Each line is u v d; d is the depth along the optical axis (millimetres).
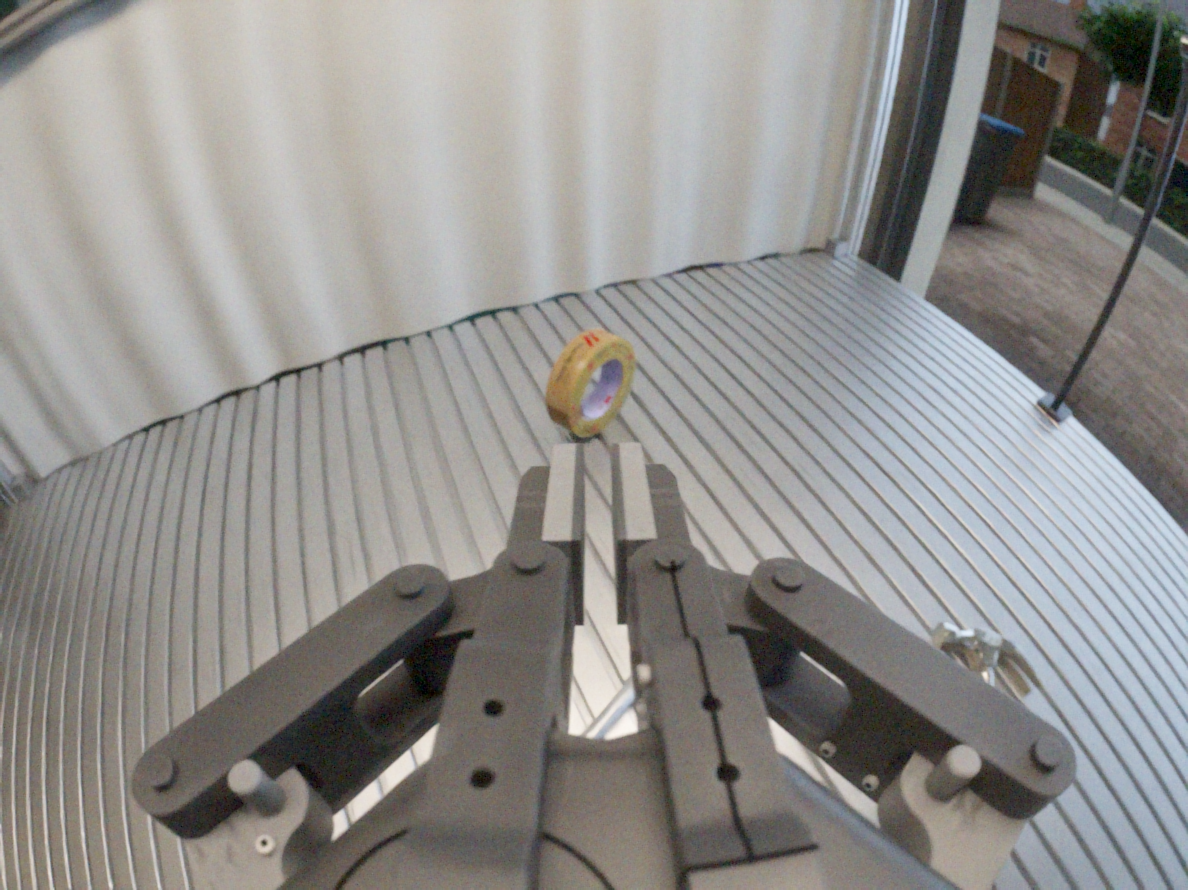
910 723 58
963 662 447
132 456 639
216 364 707
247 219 590
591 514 586
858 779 68
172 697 396
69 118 336
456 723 52
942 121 1164
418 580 77
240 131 503
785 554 549
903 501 599
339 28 475
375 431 695
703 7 647
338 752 63
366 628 70
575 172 773
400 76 558
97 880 231
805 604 74
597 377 758
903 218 1462
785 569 79
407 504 591
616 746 57
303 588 508
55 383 536
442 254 778
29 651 383
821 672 85
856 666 64
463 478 621
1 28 162
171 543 532
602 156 777
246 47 430
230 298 650
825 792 50
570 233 851
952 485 619
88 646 419
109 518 556
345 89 539
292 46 466
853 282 1011
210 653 439
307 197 623
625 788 52
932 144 1239
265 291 677
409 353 825
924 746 56
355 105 559
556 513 96
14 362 472
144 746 353
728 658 61
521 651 62
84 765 313
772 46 725
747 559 545
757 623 78
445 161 684
